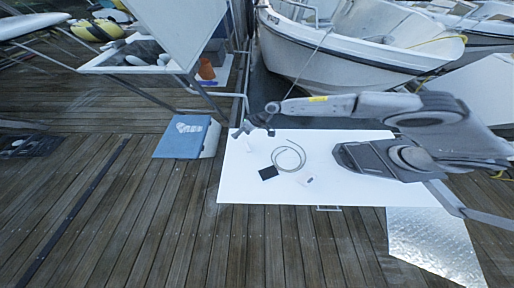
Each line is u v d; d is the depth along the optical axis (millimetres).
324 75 1159
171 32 425
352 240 783
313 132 637
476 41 1595
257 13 1988
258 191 480
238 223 835
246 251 758
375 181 497
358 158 456
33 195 946
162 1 383
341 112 186
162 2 383
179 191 953
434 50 832
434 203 452
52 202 917
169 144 815
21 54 2315
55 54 2336
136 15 309
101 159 1110
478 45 1625
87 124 1345
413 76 726
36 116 1420
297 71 1463
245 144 512
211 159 1100
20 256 753
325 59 1008
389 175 357
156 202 911
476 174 1004
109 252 759
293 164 541
